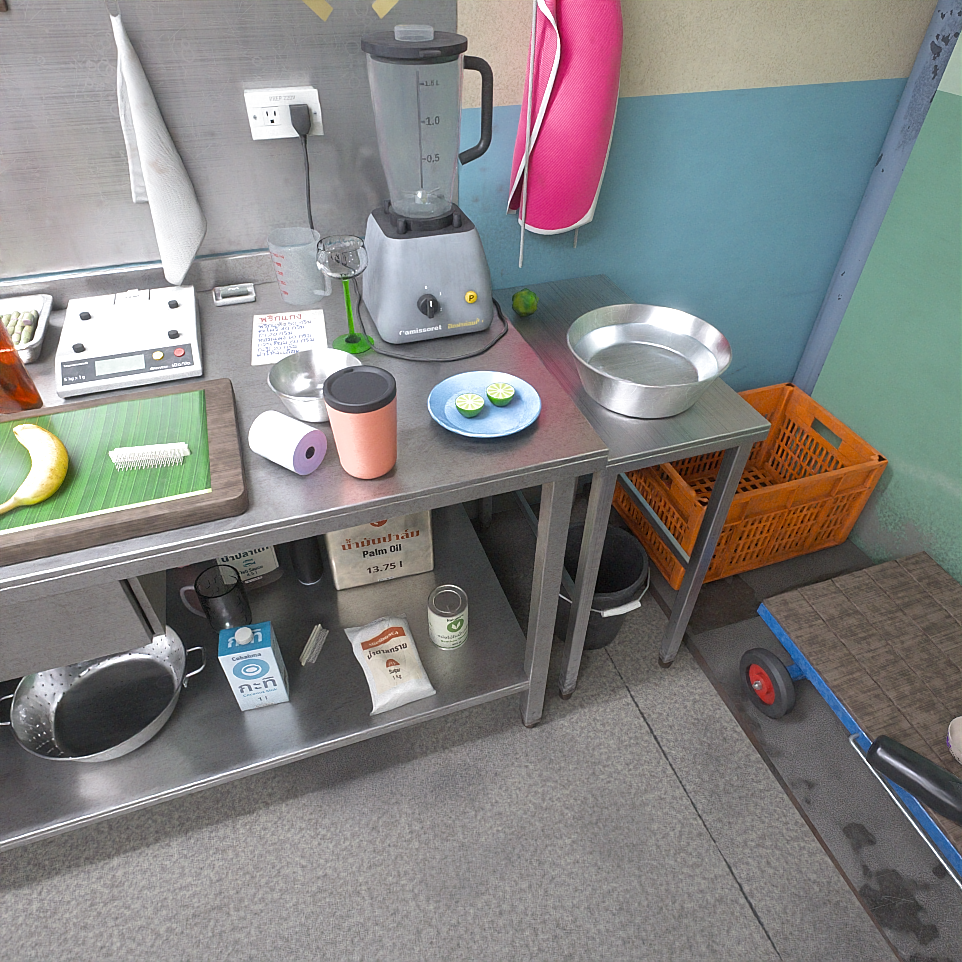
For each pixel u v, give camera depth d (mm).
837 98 1503
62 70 1029
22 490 780
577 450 934
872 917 1216
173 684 1322
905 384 1655
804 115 1503
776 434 2016
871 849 1294
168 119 1113
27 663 851
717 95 1405
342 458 865
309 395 1021
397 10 1122
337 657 1394
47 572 759
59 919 1206
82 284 1210
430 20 1147
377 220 1107
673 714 1523
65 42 1009
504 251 1472
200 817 1341
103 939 1184
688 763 1437
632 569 1609
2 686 1334
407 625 1423
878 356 1712
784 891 1254
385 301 1091
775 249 1720
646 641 1671
